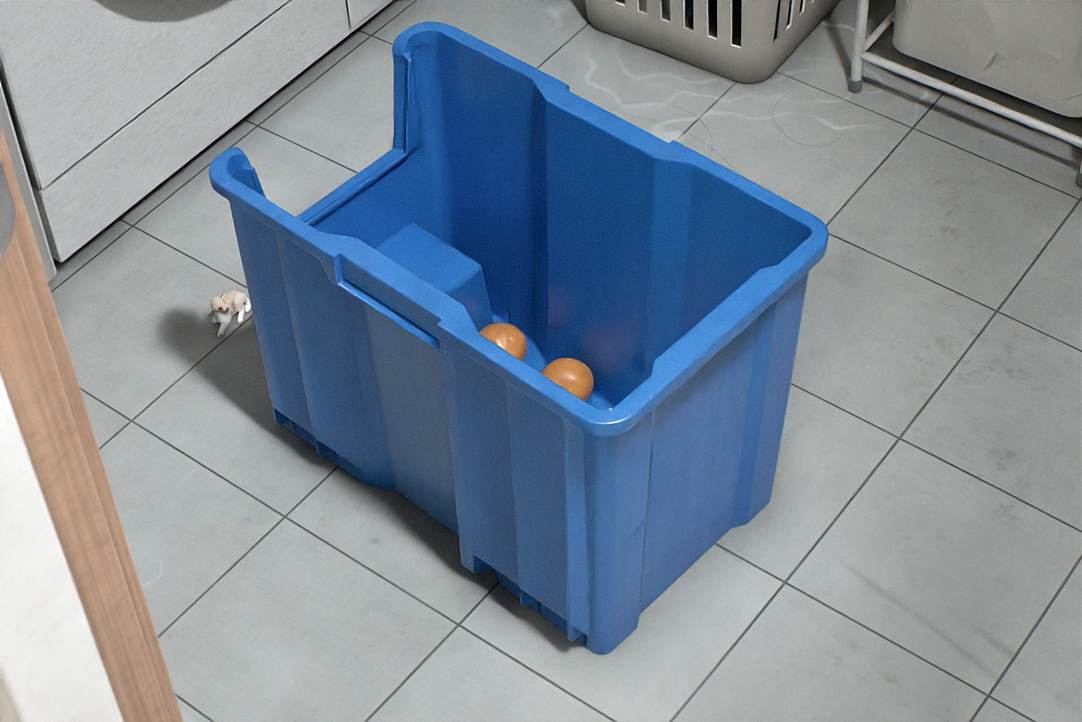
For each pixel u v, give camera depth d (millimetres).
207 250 1906
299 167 1974
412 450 1568
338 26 2074
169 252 1913
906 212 1789
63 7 1734
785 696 1438
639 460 1328
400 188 1680
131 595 725
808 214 1358
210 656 1556
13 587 538
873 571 1505
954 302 1697
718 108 1939
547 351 1710
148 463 1717
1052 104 1772
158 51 1863
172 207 1961
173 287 1875
